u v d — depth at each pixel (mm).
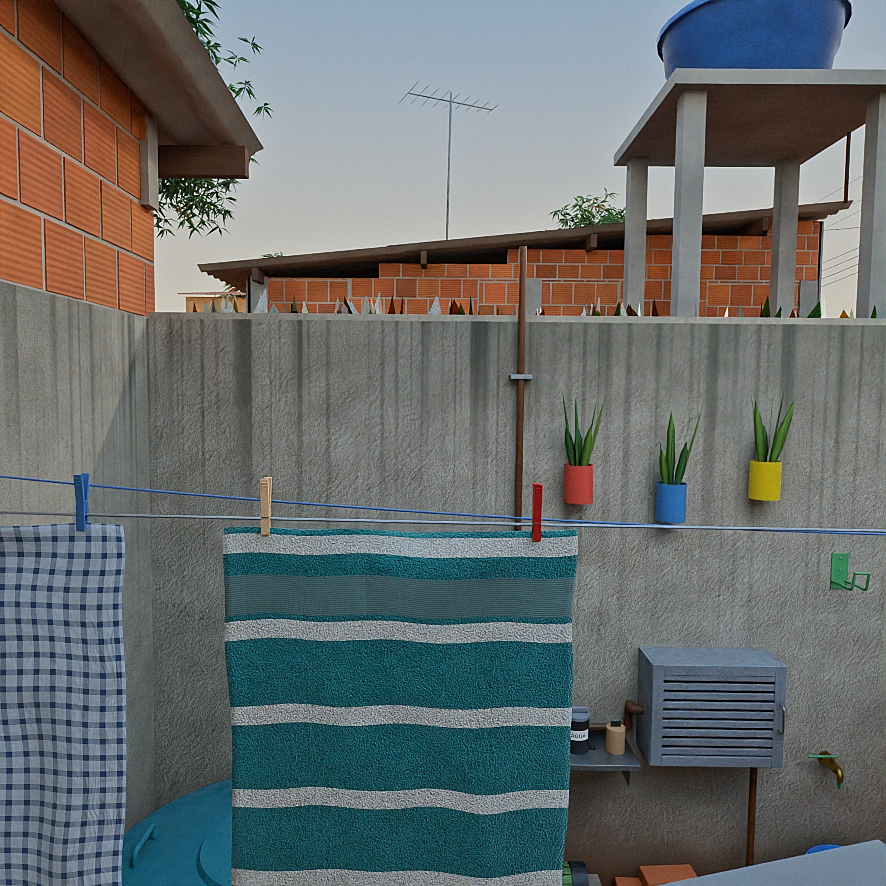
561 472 2399
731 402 2377
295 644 861
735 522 2404
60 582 860
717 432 2384
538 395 2382
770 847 2482
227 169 2612
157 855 1899
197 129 2590
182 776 2489
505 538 848
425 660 860
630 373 2374
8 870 891
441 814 876
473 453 2398
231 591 856
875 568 2410
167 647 2457
